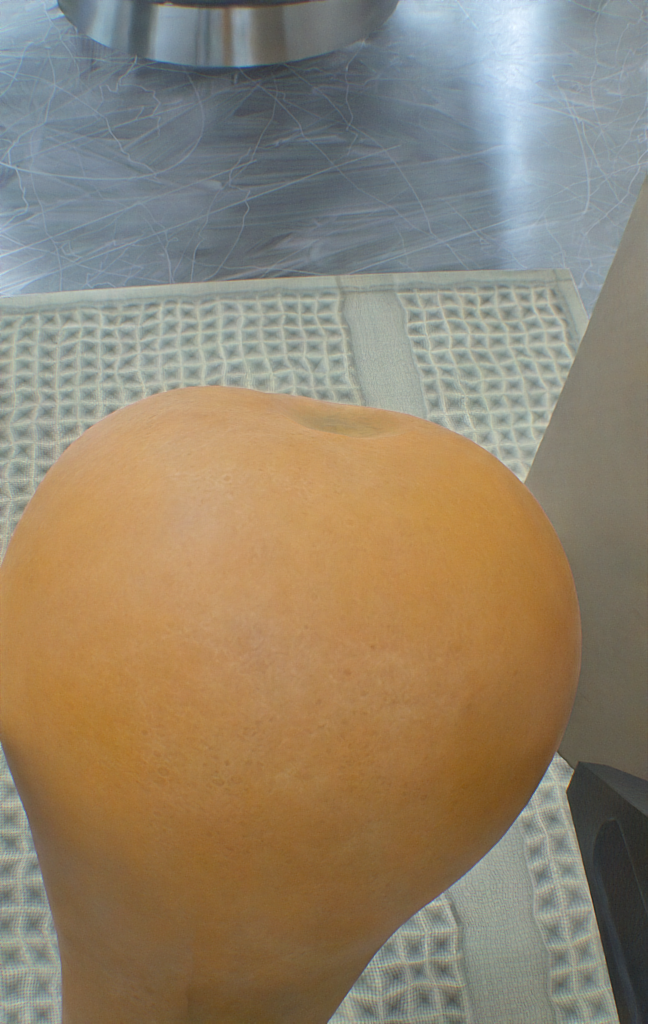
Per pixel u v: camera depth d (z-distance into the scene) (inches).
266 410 4.33
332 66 14.61
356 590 3.67
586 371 7.23
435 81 14.54
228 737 3.58
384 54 14.87
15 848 8.21
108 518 3.84
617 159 13.78
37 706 3.89
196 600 3.61
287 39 14.42
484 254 12.50
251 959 4.27
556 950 7.98
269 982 4.46
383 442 4.28
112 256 12.15
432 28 15.38
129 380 10.96
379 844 3.86
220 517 3.73
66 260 12.08
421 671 3.70
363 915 4.20
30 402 10.74
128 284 11.90
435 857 4.09
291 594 3.61
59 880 4.48
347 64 14.67
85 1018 5.01
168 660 3.59
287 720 3.58
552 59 15.11
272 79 14.35
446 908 8.14
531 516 4.34
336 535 3.75
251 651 3.56
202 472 3.86
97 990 4.79
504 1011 7.71
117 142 13.38
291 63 14.61
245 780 3.62
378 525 3.82
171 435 4.05
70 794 3.94
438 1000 7.74
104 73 14.28
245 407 4.32
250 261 12.21
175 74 14.32
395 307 11.76
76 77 14.21
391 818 3.81
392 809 3.79
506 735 3.98
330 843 3.78
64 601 3.80
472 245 12.58
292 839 3.74
